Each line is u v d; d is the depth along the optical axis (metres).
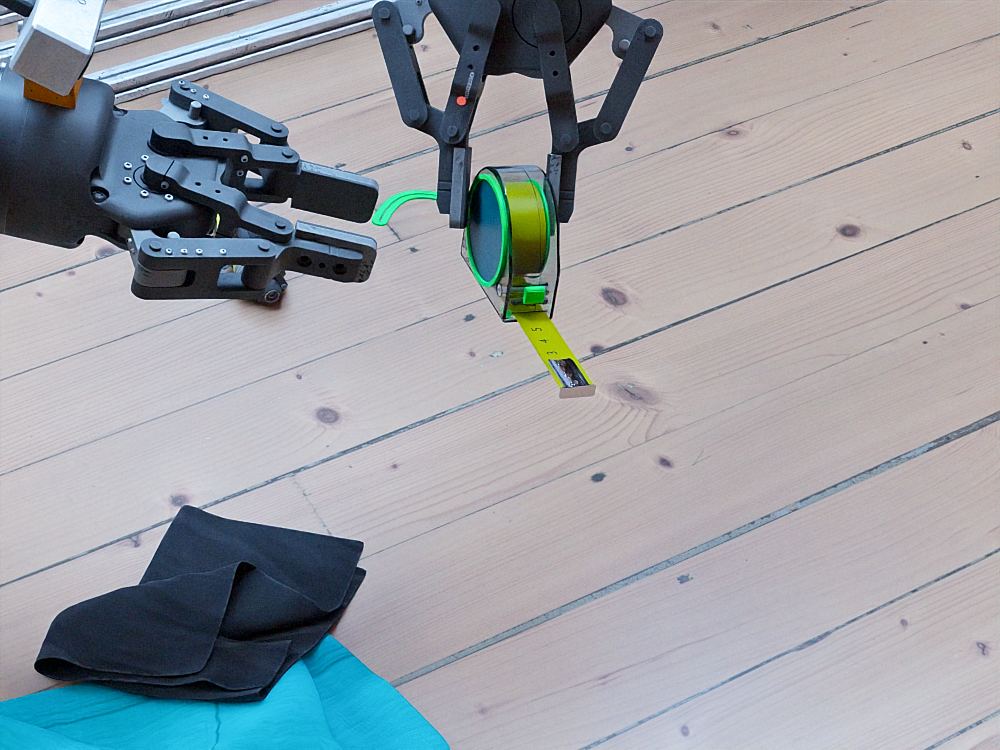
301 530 0.984
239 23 1.365
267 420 1.048
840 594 0.949
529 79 1.306
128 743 0.876
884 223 1.180
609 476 1.013
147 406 1.057
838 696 0.900
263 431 1.041
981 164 1.227
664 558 0.968
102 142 0.732
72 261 1.156
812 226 1.178
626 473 1.015
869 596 0.947
